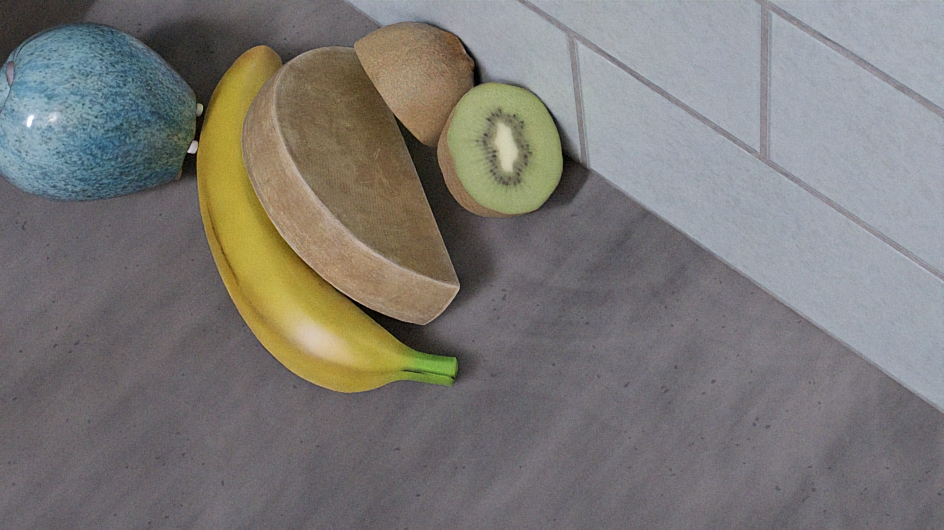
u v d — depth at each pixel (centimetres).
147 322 91.7
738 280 92.9
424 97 93.7
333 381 88.0
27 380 90.0
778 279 91.0
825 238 85.7
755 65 80.2
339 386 88.2
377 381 88.2
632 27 84.7
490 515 86.3
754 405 89.3
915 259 81.9
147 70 92.0
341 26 101.4
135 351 90.8
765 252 90.1
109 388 89.8
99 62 90.4
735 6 78.3
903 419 88.9
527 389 89.7
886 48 73.5
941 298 82.6
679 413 89.0
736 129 84.6
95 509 86.5
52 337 91.2
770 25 77.6
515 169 93.0
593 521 86.1
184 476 87.3
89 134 89.6
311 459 87.8
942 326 84.0
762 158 84.7
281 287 88.3
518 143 93.4
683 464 87.6
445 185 95.9
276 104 91.0
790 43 77.5
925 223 79.6
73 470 87.5
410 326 91.6
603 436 88.4
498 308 92.1
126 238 94.2
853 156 79.9
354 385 88.1
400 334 91.3
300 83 93.1
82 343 91.1
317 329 87.7
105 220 94.8
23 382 89.9
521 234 94.4
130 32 101.2
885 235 82.2
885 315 86.6
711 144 86.8
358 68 96.6
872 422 88.8
